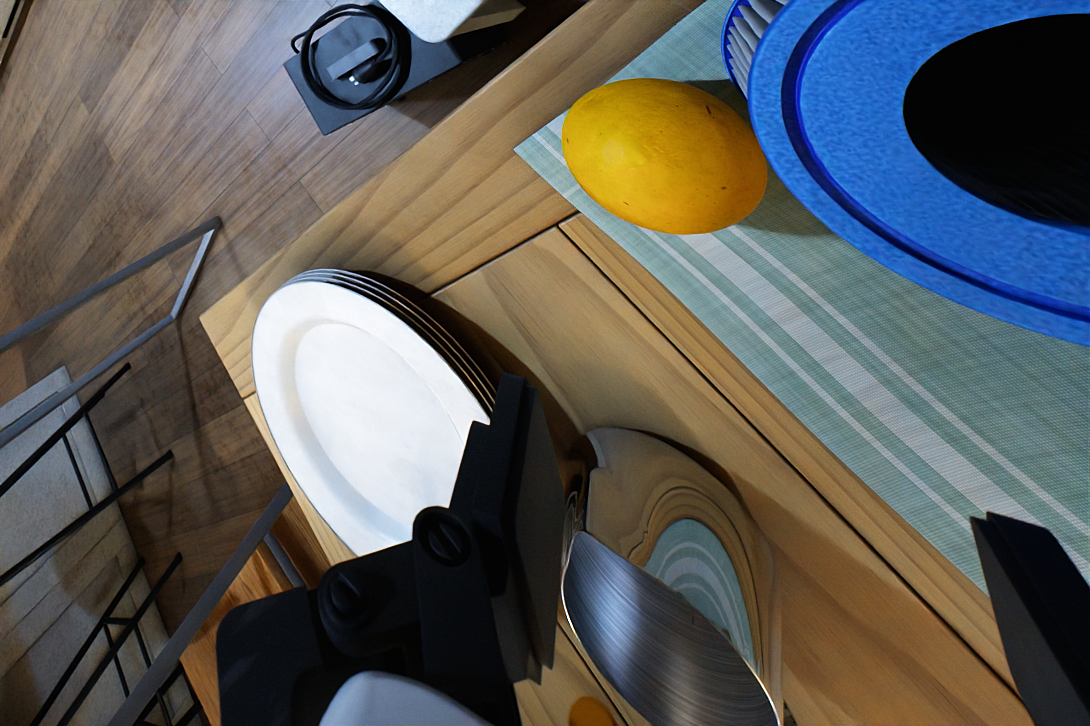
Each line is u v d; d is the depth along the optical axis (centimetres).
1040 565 7.1
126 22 183.9
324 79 91.0
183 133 164.4
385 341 33.9
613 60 27.5
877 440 21.7
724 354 25.0
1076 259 11.4
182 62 162.8
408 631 8.7
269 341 41.5
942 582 20.8
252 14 140.4
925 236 12.8
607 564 26.9
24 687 162.9
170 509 181.0
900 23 12.9
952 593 20.6
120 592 184.6
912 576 21.3
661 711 21.6
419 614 8.4
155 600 191.2
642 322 27.2
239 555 85.0
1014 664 7.7
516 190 31.2
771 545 24.2
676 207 20.8
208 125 155.7
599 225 28.2
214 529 164.2
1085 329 11.4
